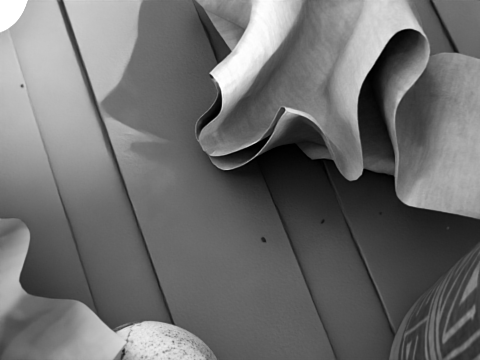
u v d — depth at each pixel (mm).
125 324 461
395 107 484
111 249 503
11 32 545
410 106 525
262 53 506
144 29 553
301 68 550
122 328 458
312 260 516
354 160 506
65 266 493
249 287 502
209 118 522
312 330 497
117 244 504
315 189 532
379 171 530
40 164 513
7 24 522
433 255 523
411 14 489
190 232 509
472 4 592
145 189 515
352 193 531
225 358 485
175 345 445
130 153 522
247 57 499
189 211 514
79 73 540
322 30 555
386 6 495
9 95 526
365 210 528
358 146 495
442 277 471
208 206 516
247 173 527
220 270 503
